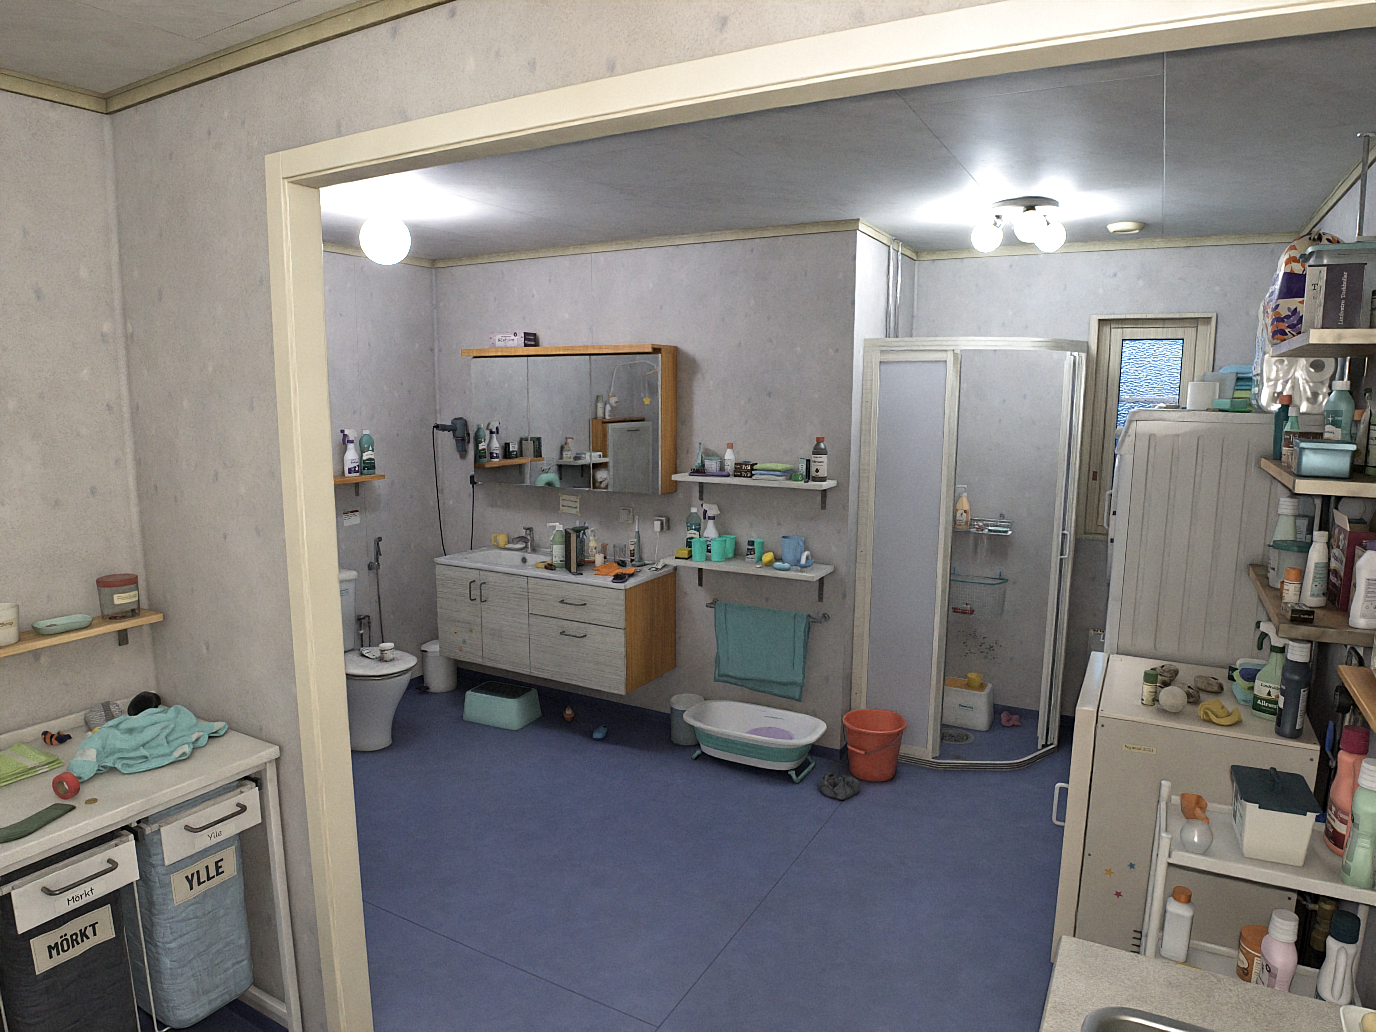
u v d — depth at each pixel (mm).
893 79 1182
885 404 3884
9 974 1633
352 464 4392
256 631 2029
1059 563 4019
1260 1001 1159
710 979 2533
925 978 2532
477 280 4765
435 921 2801
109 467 2159
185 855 1854
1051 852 3236
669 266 4165
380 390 4654
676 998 2450
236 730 2131
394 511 4811
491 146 1528
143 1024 2283
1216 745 2176
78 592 2115
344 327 4411
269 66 1755
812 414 3907
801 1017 2372
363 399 4558
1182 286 3961
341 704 2005
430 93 1549
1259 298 3813
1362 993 1802
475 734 4361
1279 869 1634
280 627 1979
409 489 4896
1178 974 1223
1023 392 4378
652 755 4129
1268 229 3675
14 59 1799
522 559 4680
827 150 2623
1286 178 2794
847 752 4162
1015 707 4604
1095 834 2354
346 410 4467
